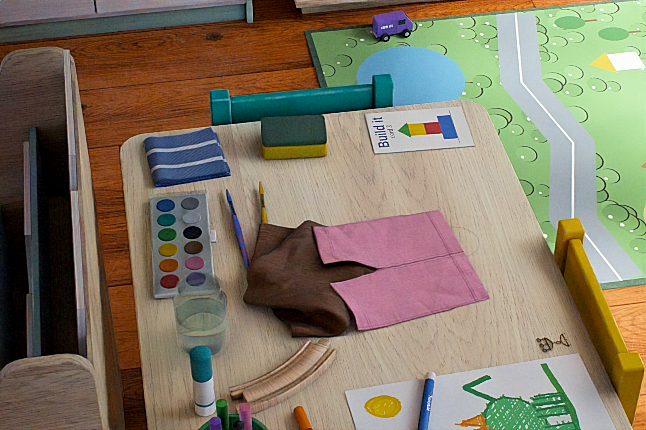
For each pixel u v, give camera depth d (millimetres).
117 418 1888
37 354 1559
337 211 1875
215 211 1876
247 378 1637
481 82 2975
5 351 1819
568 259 1795
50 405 1421
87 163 1887
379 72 3006
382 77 2054
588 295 1720
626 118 2871
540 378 1634
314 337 1690
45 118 1890
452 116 2041
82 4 3042
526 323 1707
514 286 1759
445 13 3202
